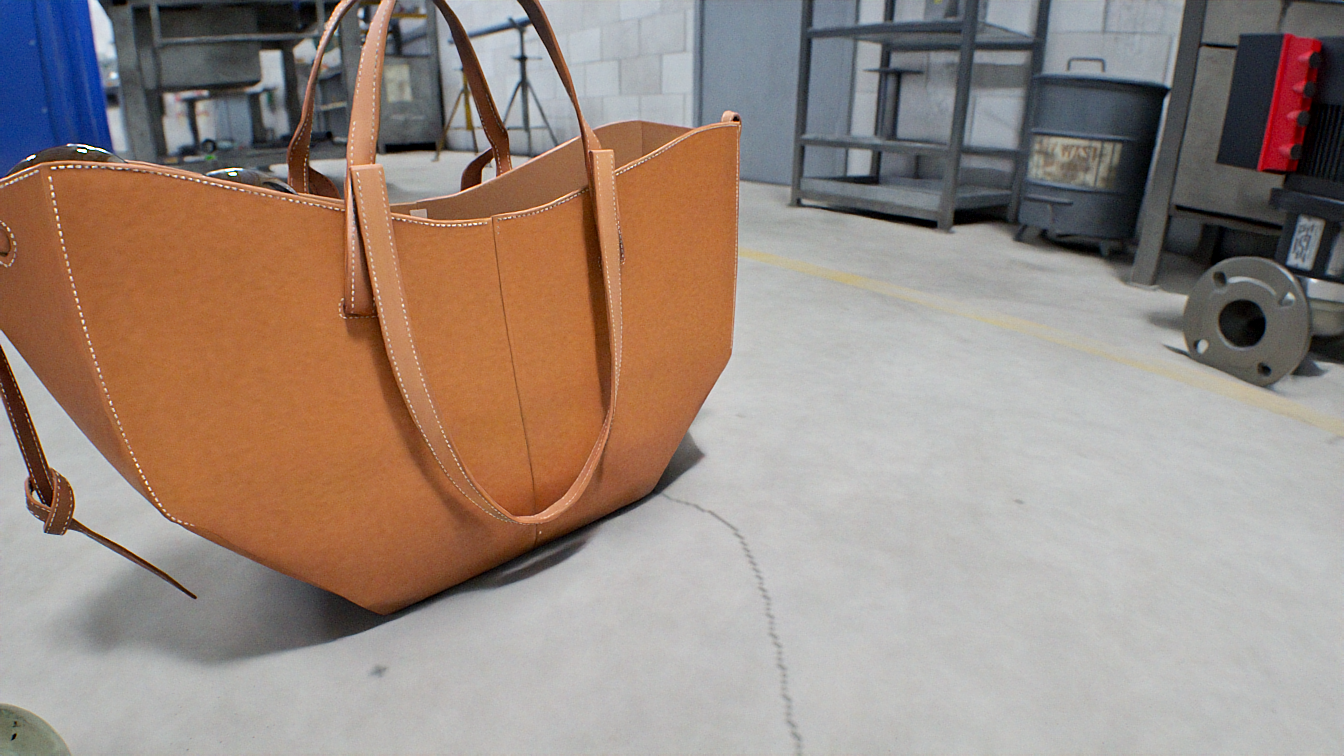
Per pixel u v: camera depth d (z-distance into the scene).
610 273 0.413
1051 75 1.481
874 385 0.755
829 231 1.758
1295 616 0.384
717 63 3.003
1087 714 0.327
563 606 0.412
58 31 4.055
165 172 0.249
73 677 0.327
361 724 0.322
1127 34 1.652
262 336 0.298
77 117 4.365
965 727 0.325
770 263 1.356
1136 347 0.913
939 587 0.430
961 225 1.965
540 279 0.398
